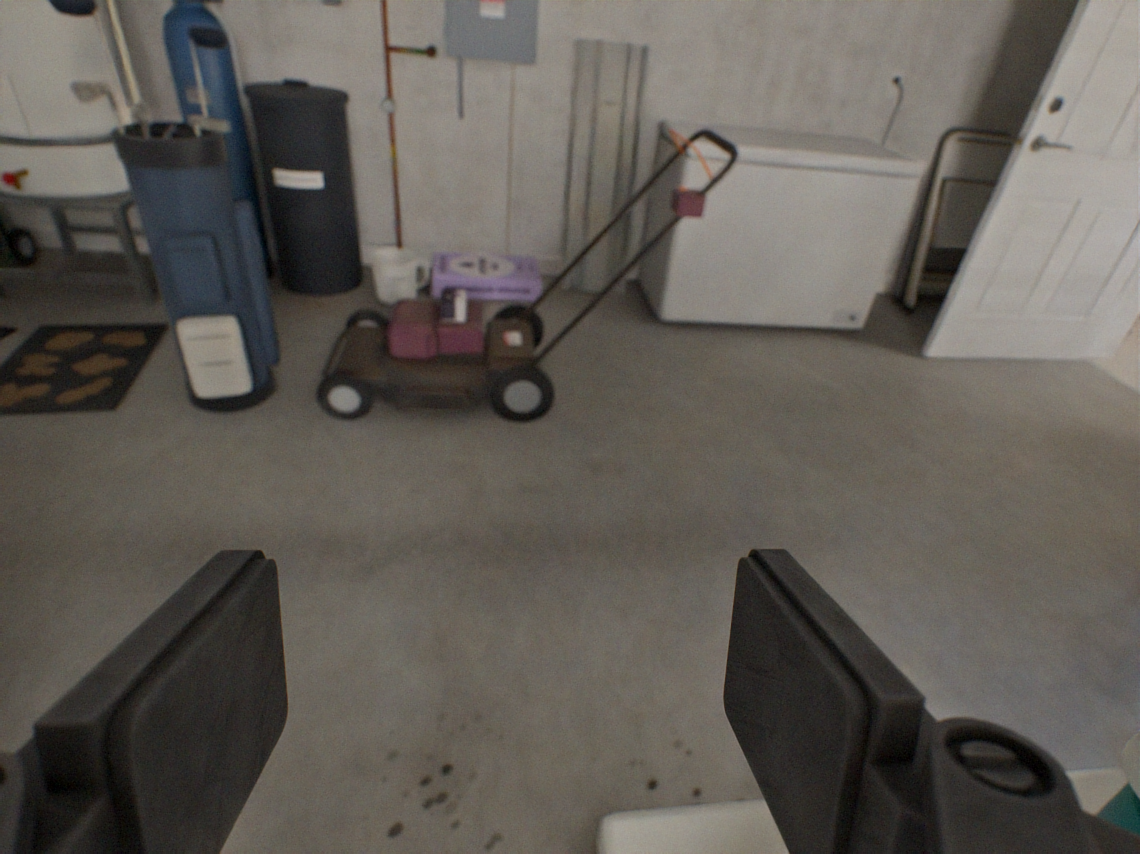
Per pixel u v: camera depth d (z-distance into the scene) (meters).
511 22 2.739
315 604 1.542
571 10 2.845
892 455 2.366
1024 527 2.089
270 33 2.751
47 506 1.713
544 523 1.863
